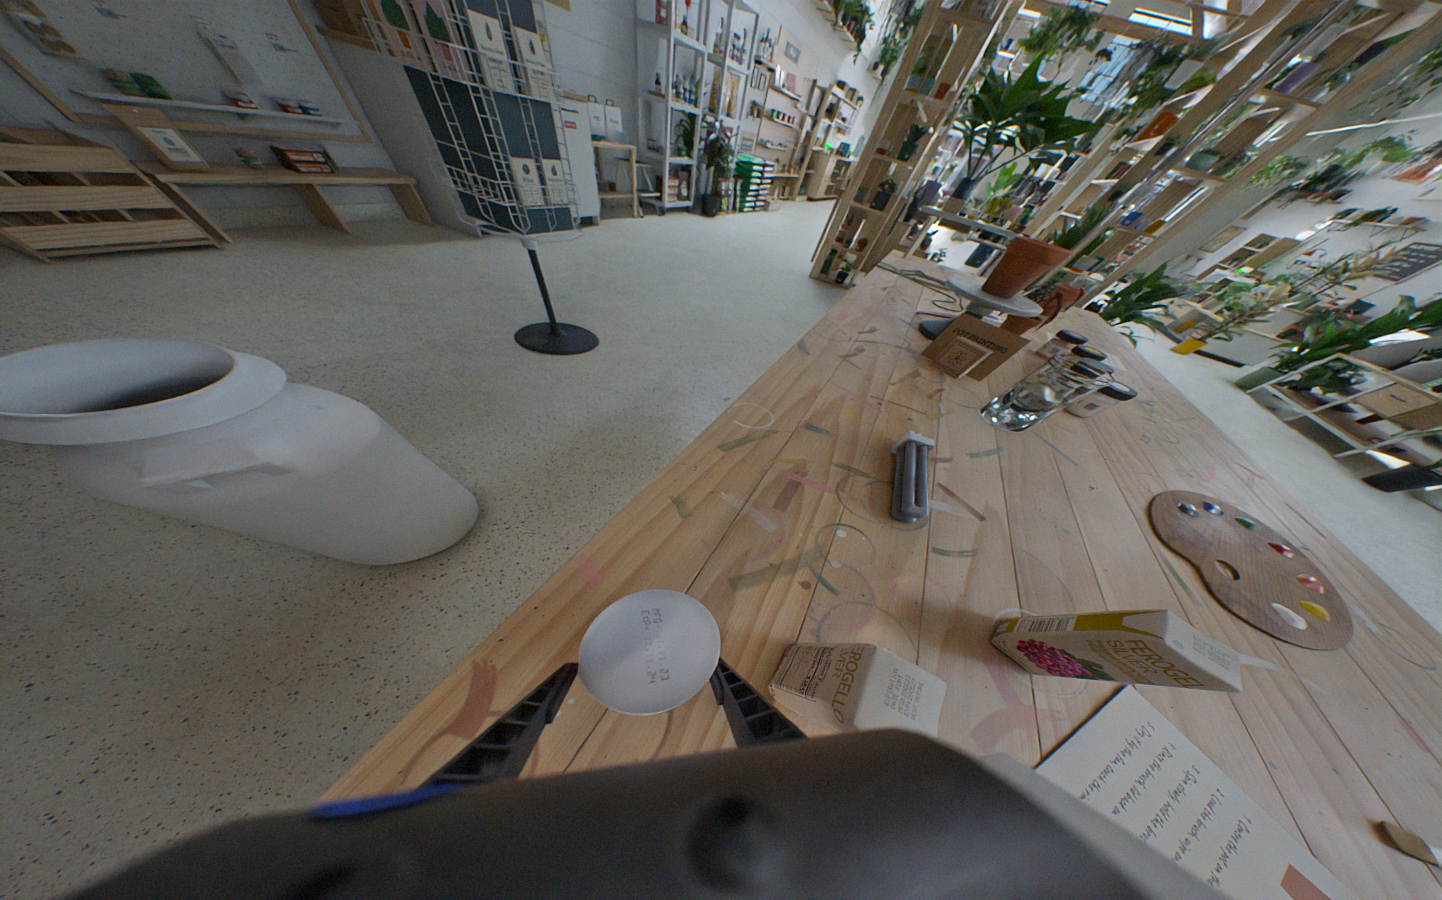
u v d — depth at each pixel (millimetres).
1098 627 191
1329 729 255
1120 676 186
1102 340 989
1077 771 199
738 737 86
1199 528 402
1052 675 219
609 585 220
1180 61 3044
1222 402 3280
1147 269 10241
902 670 128
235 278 1478
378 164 2060
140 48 1335
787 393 429
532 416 1271
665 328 1977
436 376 1314
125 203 1356
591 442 1242
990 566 298
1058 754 203
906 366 565
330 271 1669
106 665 620
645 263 2663
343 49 1677
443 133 946
